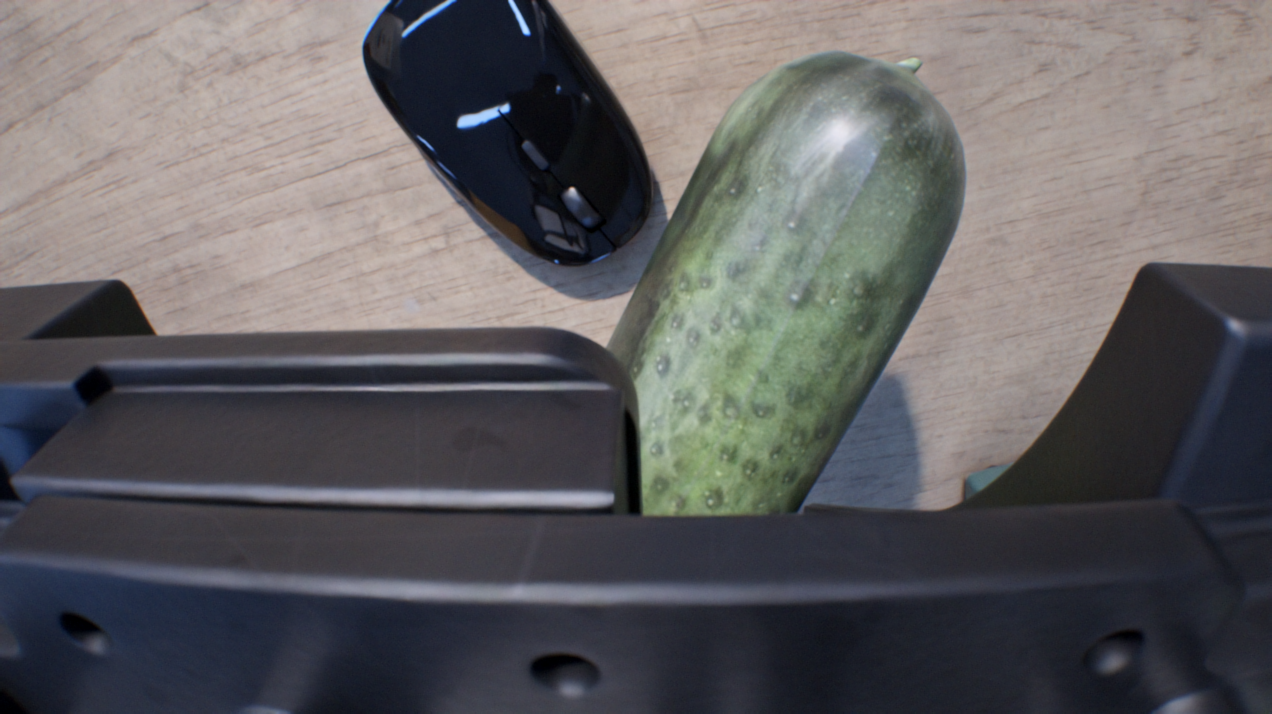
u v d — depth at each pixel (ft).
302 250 0.781
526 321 0.830
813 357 0.384
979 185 0.752
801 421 0.396
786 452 0.402
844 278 0.372
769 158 0.377
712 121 0.720
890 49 0.682
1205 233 0.775
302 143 0.721
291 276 0.797
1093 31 0.664
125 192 0.738
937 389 0.883
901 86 0.364
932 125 0.361
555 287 0.810
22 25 0.635
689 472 0.396
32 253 0.769
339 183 0.744
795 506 0.437
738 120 0.408
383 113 0.709
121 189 0.736
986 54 0.682
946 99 0.706
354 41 0.672
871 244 0.367
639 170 0.691
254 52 0.671
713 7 0.664
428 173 0.742
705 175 0.419
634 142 0.677
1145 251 0.789
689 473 0.396
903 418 0.904
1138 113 0.706
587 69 0.635
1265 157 0.723
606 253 0.739
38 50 0.650
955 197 0.375
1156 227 0.773
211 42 0.663
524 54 0.616
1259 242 0.779
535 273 0.801
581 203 0.688
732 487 0.400
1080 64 0.682
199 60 0.671
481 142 0.652
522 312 0.825
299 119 0.708
